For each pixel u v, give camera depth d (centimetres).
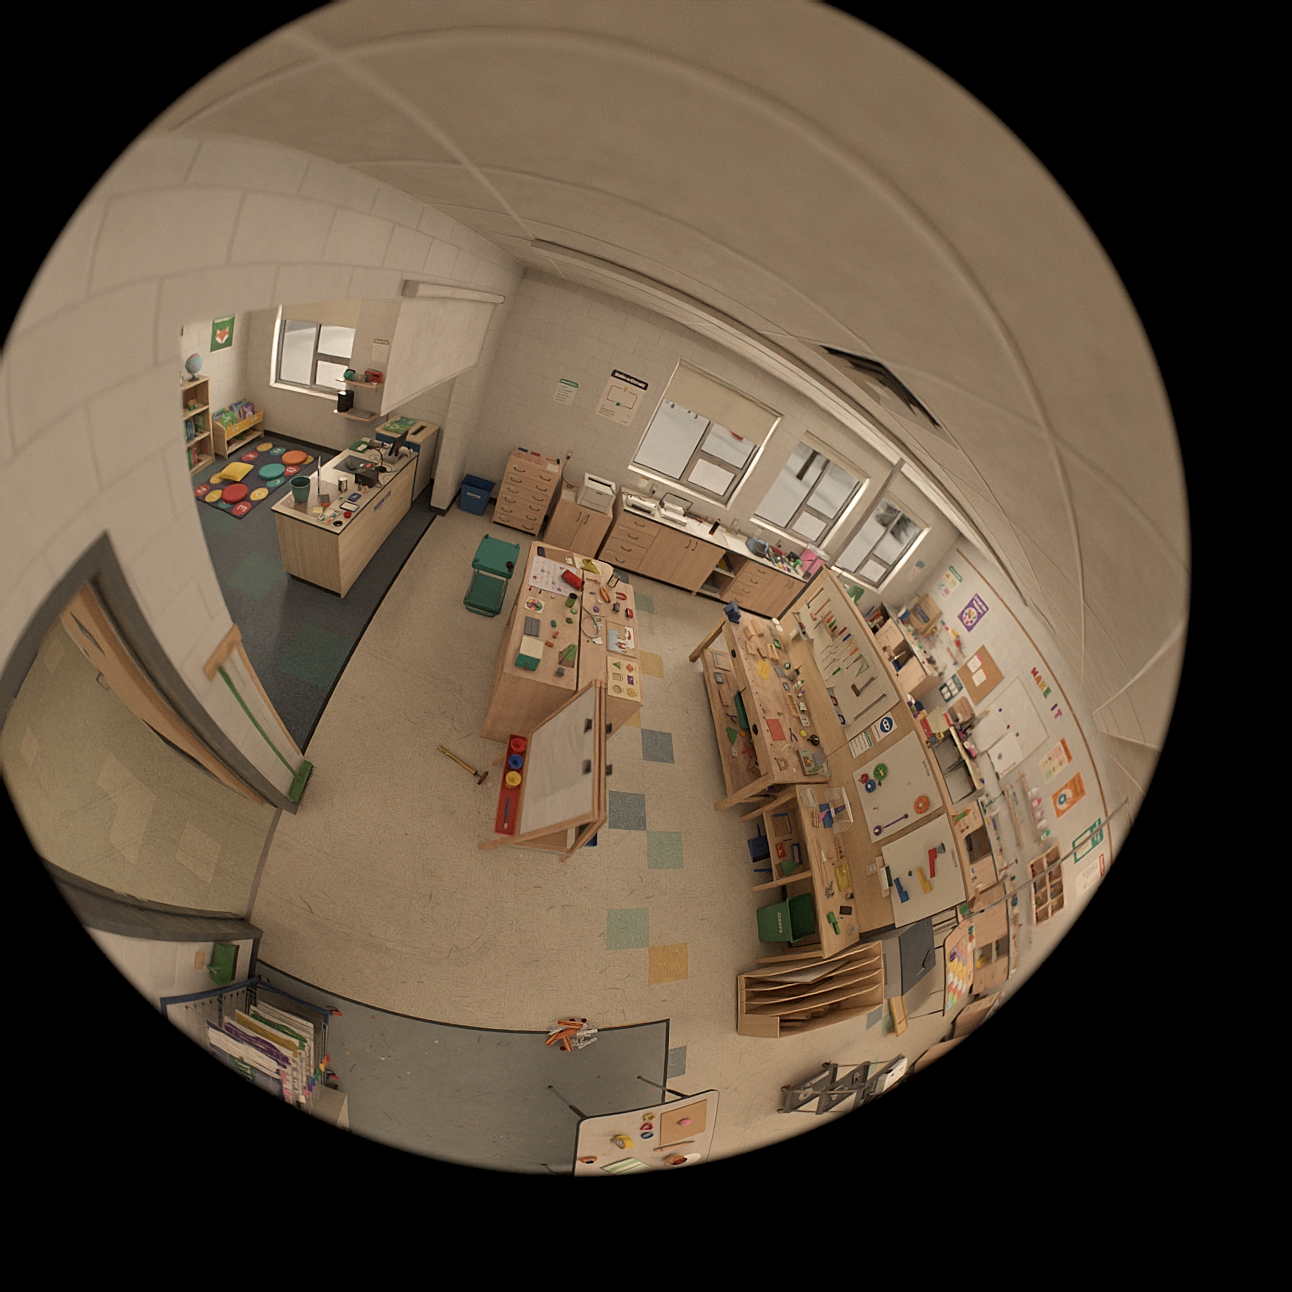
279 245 51.2
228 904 79.8
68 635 95.7
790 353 164.9
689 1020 105.4
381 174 58.9
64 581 20.9
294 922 97.2
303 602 265.7
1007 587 332.5
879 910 113.9
